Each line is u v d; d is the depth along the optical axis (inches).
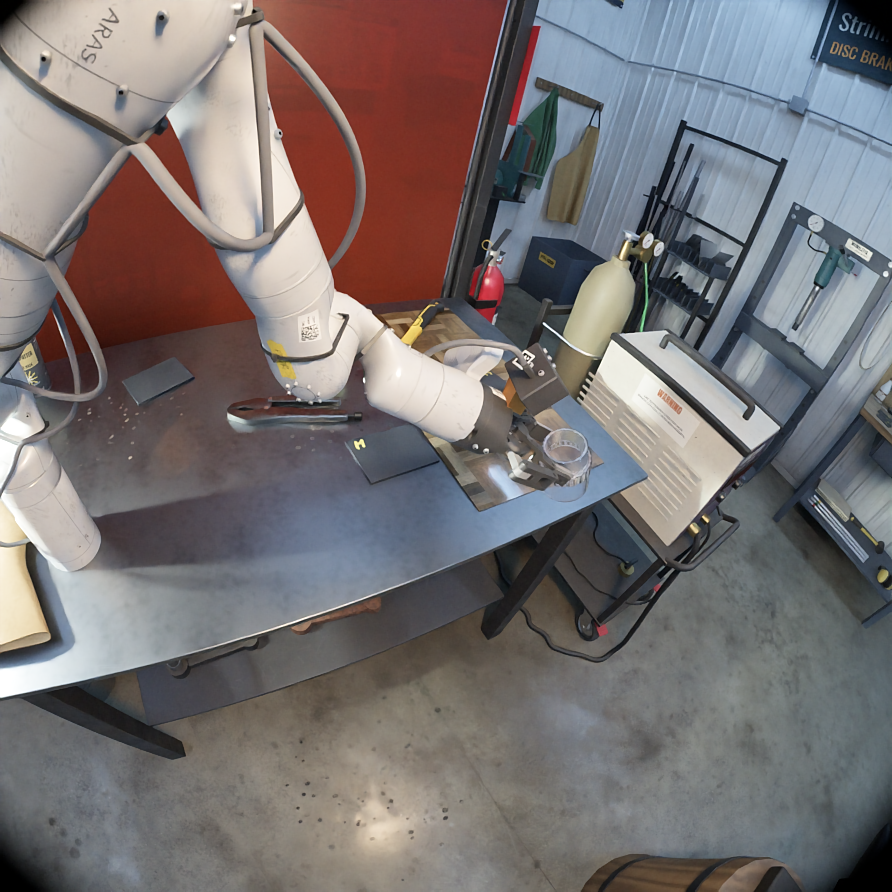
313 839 32.63
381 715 45.18
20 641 14.01
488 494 28.04
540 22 82.80
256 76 5.66
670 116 97.11
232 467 25.64
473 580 49.73
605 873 31.42
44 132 3.98
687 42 80.72
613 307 47.08
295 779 37.32
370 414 31.70
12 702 31.45
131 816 28.42
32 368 24.25
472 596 48.13
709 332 110.80
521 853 34.38
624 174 119.27
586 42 91.05
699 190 99.40
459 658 52.50
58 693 17.42
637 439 43.97
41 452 14.10
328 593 21.11
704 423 36.54
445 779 40.48
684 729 47.28
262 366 33.55
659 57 90.42
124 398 27.86
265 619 19.28
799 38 54.97
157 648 16.61
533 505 28.19
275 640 39.71
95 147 4.75
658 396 40.62
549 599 61.32
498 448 18.66
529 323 127.58
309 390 14.57
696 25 75.56
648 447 42.92
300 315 11.85
